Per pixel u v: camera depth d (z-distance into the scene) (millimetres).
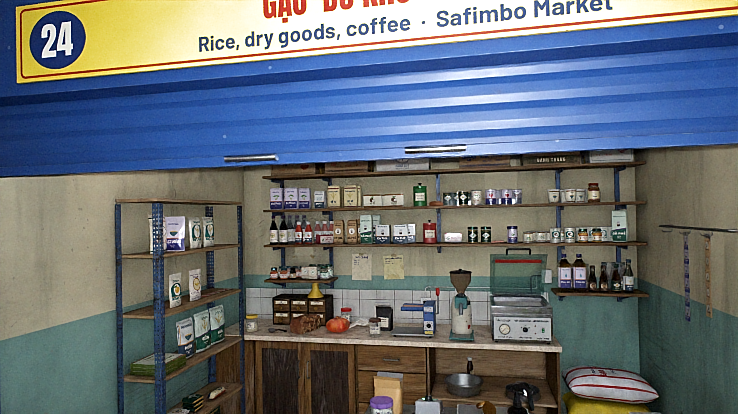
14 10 1718
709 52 1355
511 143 1451
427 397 2142
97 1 1627
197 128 1700
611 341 3671
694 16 1237
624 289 3463
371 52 1435
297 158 1598
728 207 2312
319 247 4178
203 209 3679
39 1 1695
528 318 3287
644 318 3498
